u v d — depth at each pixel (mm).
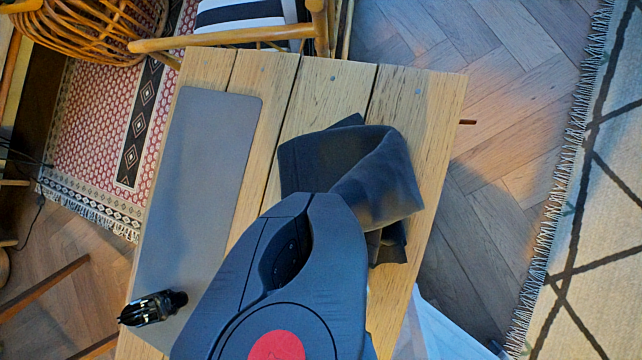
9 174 1690
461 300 823
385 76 287
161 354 362
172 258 360
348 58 984
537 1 800
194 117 362
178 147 368
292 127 318
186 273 351
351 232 111
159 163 381
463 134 850
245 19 794
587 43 753
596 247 717
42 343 1477
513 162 801
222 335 77
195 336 75
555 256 747
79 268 1396
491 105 828
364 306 80
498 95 823
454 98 264
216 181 344
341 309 79
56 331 1438
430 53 895
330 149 280
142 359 373
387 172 214
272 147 324
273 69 330
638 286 681
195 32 868
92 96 1432
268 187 323
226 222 335
